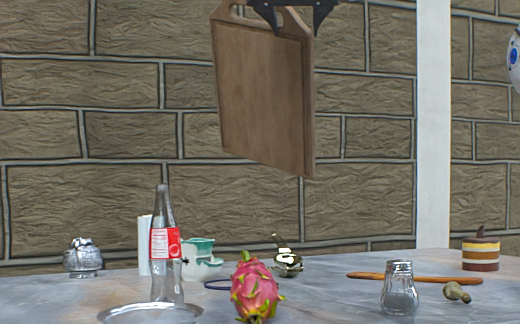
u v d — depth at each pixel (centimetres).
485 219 247.6
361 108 219.8
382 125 223.9
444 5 228.5
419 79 227.8
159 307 91.6
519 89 73.5
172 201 197.6
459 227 242.9
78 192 186.1
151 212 195.4
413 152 230.4
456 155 238.3
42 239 183.7
